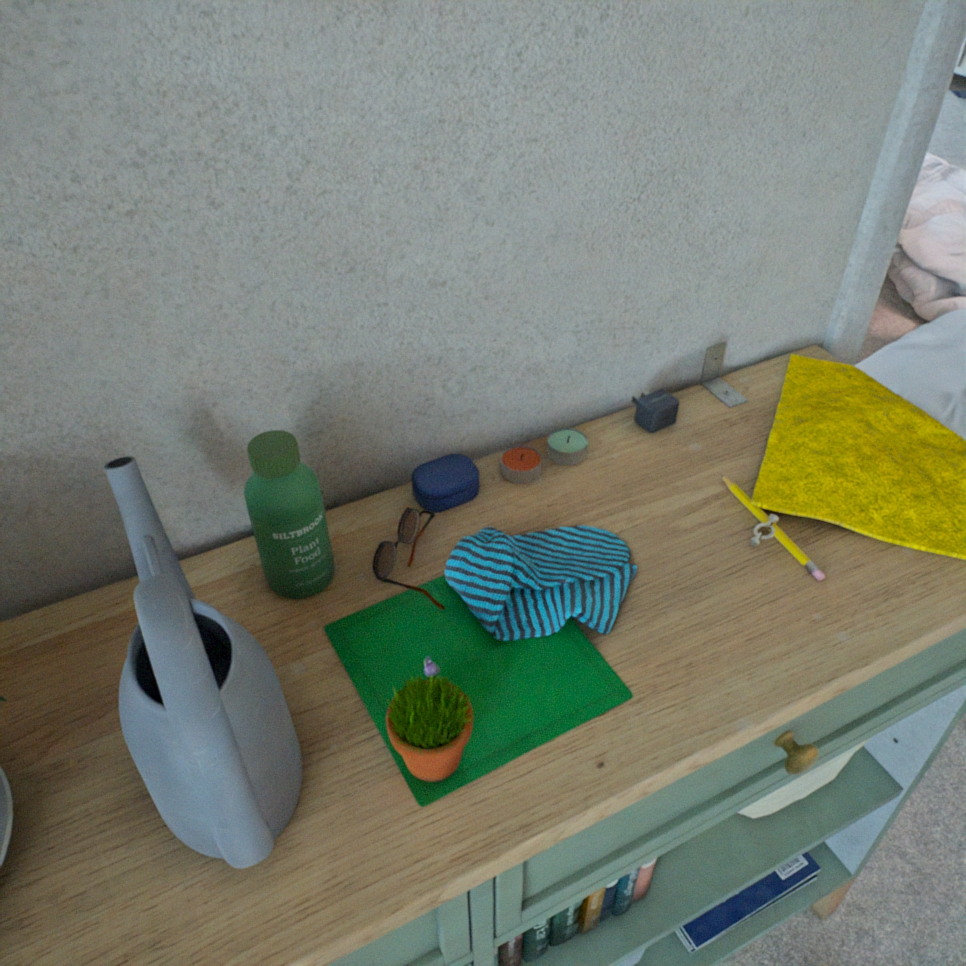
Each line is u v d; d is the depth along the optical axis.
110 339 0.599
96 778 0.574
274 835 0.534
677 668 0.635
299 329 0.664
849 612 0.673
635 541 0.734
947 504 0.754
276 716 0.511
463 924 0.612
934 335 1.932
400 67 0.580
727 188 0.783
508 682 0.627
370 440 0.766
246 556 0.725
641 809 0.661
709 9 0.663
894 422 0.829
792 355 0.936
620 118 0.685
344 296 0.665
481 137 0.639
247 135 0.560
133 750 0.492
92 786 0.570
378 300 0.682
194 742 0.419
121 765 0.581
